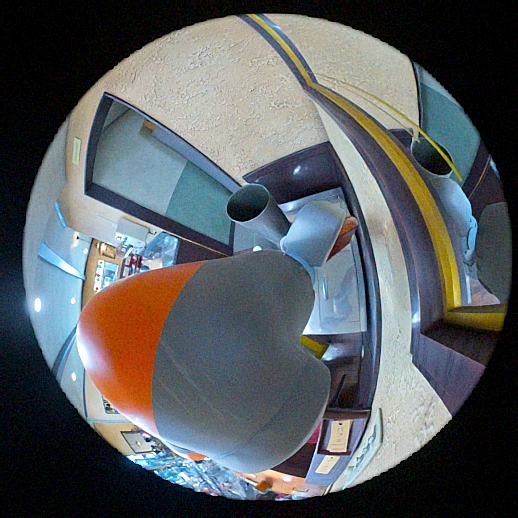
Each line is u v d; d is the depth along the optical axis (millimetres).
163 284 60
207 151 609
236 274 89
